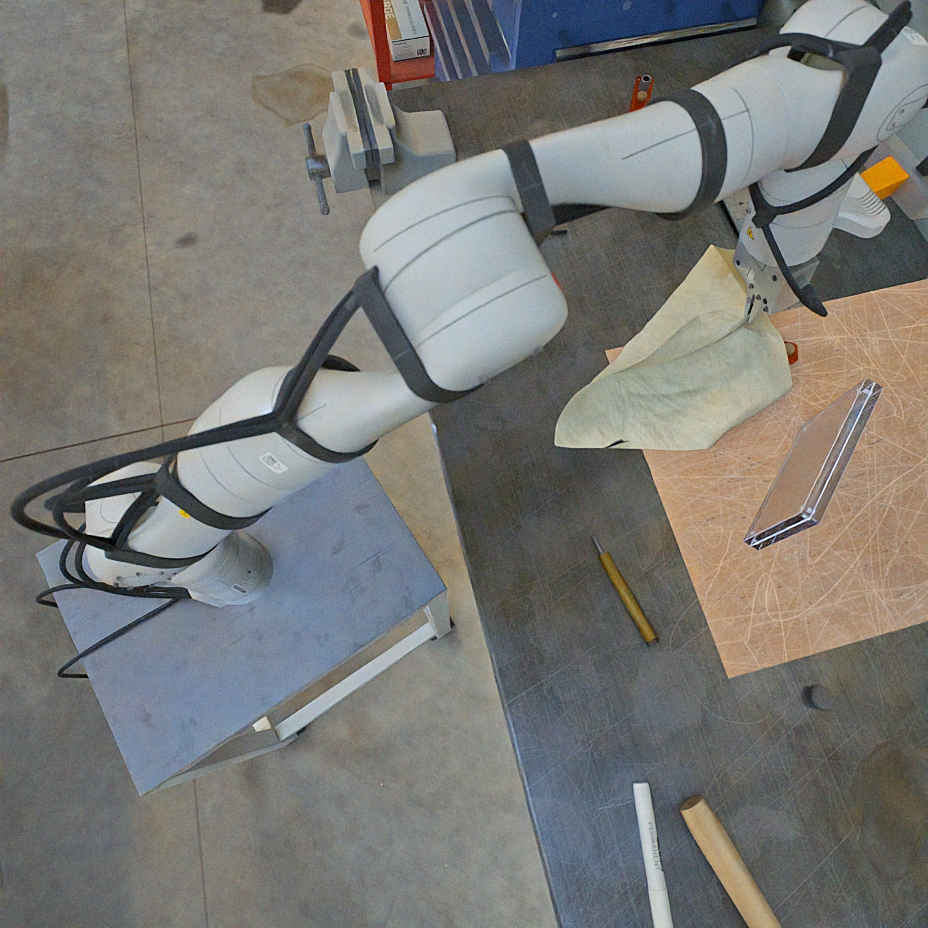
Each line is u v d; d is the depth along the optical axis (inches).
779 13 41.12
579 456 29.39
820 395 30.69
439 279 12.10
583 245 33.71
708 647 26.46
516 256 12.29
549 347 31.43
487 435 29.67
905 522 28.48
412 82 86.51
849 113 14.76
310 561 33.72
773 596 27.17
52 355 70.37
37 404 68.22
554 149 13.08
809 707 25.70
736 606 26.99
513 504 28.49
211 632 32.32
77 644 31.97
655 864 23.06
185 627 32.38
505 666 26.01
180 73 86.19
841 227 21.89
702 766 24.84
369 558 33.85
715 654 26.36
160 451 13.94
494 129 36.52
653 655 26.29
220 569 26.92
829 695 25.52
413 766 56.47
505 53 43.04
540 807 24.21
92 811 54.68
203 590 28.03
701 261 32.24
